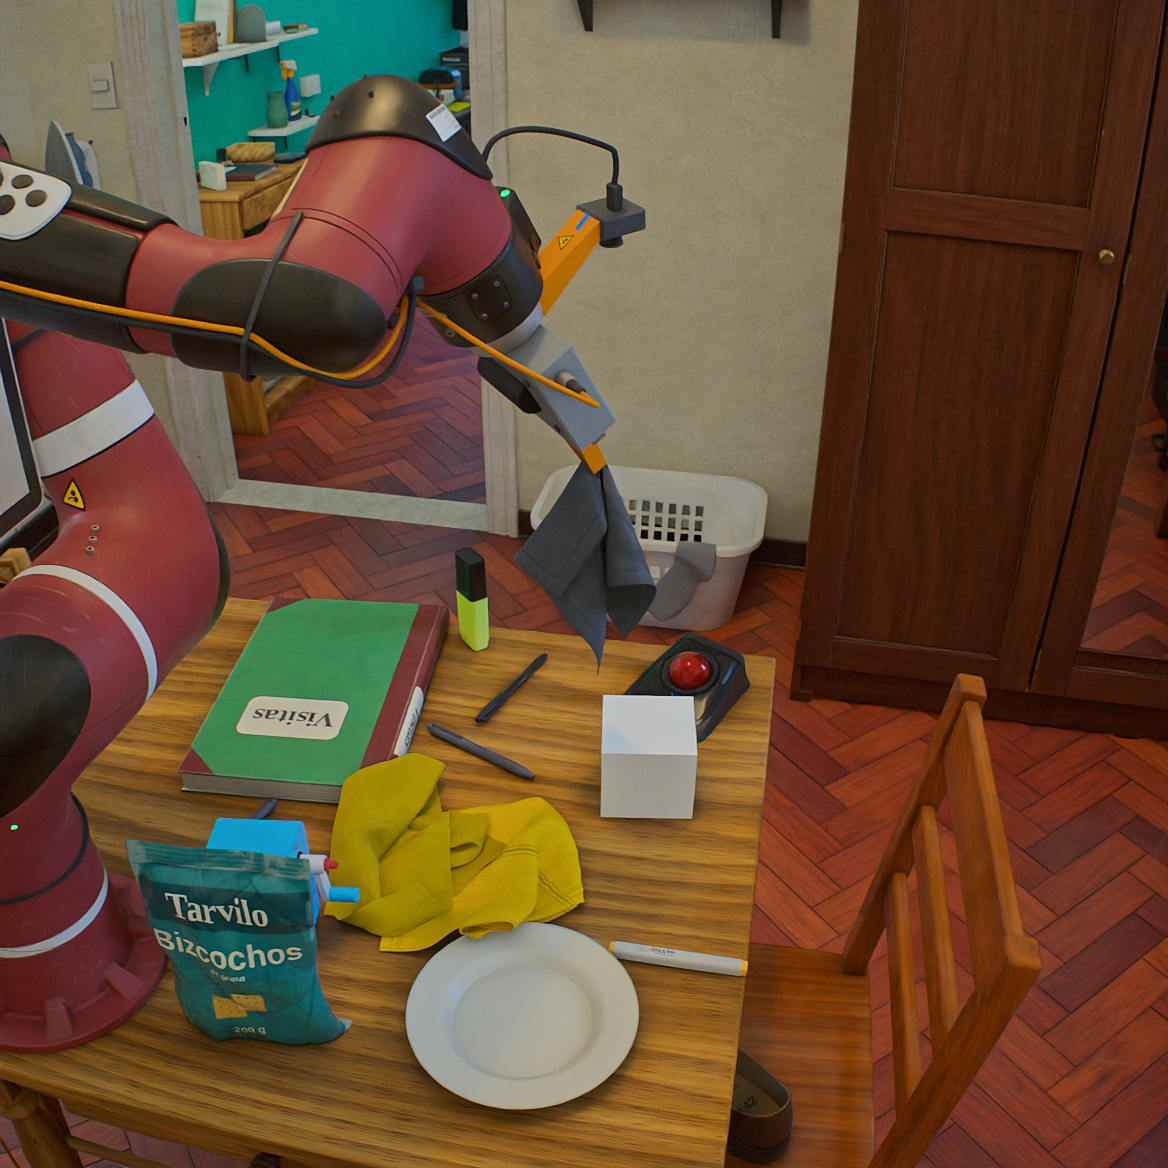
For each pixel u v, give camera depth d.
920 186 1.856
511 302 0.721
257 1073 0.862
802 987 1.280
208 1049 0.880
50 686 0.726
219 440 3.266
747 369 2.719
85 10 2.585
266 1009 0.855
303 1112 0.833
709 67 2.371
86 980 0.894
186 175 2.858
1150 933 1.887
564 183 2.580
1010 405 2.018
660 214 2.569
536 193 2.608
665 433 2.856
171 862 0.810
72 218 0.569
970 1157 1.538
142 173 2.781
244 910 0.807
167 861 0.810
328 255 0.581
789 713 2.446
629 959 0.965
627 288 2.681
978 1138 1.564
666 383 2.786
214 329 0.572
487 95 2.497
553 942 0.966
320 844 1.087
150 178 2.782
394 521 3.178
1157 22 1.612
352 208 0.593
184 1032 0.893
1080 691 2.282
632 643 1.378
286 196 0.611
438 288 0.697
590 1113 0.838
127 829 1.097
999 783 2.242
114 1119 0.910
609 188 0.755
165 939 0.831
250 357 0.594
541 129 0.701
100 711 0.761
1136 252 1.812
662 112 2.446
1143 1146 1.527
